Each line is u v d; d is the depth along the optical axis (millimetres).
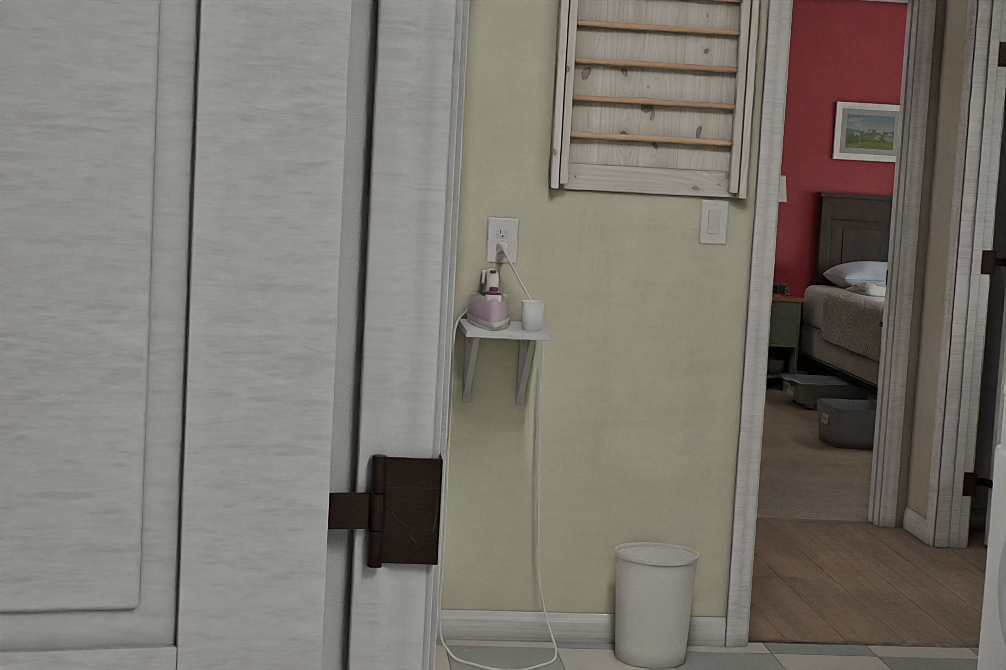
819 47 10912
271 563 1328
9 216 1244
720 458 4882
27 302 1255
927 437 6547
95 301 1269
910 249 6626
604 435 4843
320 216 1309
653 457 4863
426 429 1422
